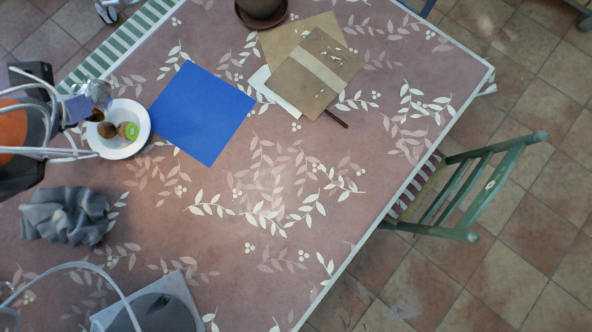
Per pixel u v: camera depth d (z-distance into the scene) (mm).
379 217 883
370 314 1524
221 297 846
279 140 943
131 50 1004
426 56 1000
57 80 1809
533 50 1834
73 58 1840
